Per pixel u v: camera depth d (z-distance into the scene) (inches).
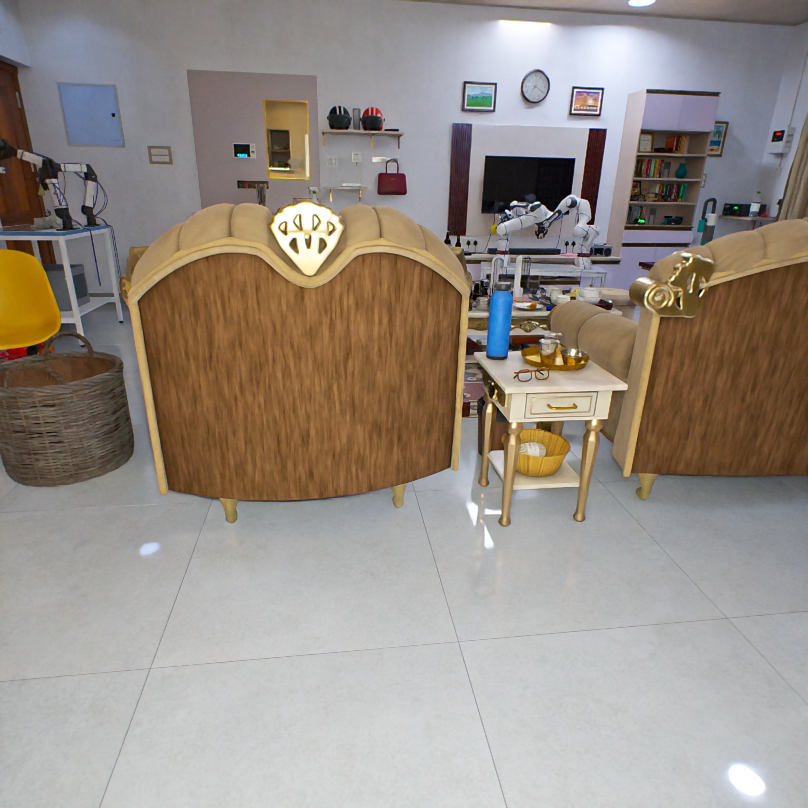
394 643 58.22
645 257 231.29
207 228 56.82
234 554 71.79
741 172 238.18
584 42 211.82
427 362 69.72
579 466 96.84
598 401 72.84
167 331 62.66
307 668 54.97
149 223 215.12
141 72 196.82
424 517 80.78
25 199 196.42
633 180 232.60
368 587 66.34
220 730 48.53
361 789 43.99
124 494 85.16
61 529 76.24
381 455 71.18
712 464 77.91
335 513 81.32
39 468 85.86
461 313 70.30
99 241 215.14
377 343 65.19
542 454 83.60
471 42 206.86
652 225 227.46
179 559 70.61
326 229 58.08
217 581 66.82
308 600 64.05
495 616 62.21
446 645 58.10
